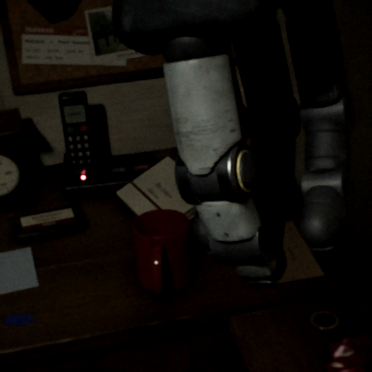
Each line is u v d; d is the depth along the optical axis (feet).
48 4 1.244
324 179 1.234
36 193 4.454
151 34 1.037
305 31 1.209
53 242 3.951
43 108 4.657
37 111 4.657
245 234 1.125
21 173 4.252
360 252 5.135
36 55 4.431
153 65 4.637
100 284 3.588
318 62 1.223
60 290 3.562
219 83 1.046
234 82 1.069
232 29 1.004
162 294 3.377
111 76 4.593
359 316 2.917
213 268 3.658
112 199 4.344
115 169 4.474
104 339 3.282
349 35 4.726
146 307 3.409
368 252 5.002
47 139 4.762
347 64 4.828
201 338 3.533
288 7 1.211
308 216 1.198
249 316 2.953
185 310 3.374
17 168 4.243
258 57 1.262
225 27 0.998
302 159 5.289
